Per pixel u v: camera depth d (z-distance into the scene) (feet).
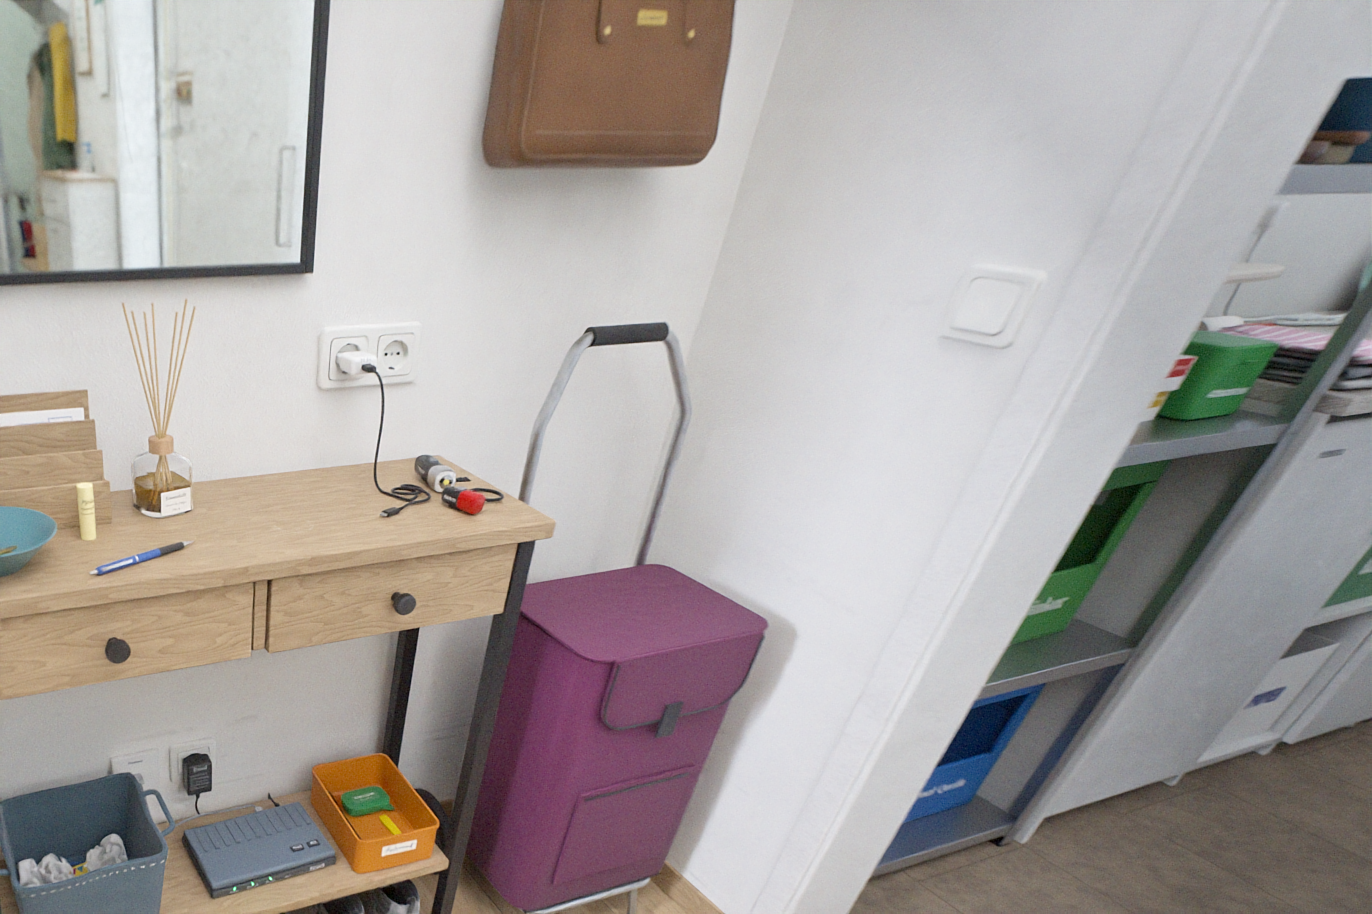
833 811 4.197
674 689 4.059
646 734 4.251
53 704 4.355
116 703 4.482
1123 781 5.835
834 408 3.876
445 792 5.755
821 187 3.759
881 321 3.629
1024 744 5.637
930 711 3.922
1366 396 4.132
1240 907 5.301
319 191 3.490
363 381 3.958
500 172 3.695
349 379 3.931
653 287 4.246
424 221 3.696
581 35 3.174
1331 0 2.522
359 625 3.567
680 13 3.250
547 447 4.542
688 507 4.708
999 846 5.729
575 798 4.337
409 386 4.085
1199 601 4.824
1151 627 4.811
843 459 3.879
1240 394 4.225
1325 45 2.606
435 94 3.444
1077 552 4.909
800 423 4.036
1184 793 6.222
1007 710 5.474
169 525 3.490
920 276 3.464
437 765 5.584
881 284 3.604
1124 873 5.536
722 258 4.257
